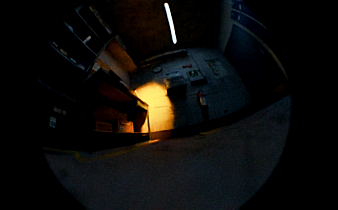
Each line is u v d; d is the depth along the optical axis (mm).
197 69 1796
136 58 2662
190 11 1039
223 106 1473
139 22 1345
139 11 994
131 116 2002
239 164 107
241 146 201
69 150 233
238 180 55
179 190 109
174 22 1466
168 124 1693
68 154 168
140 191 111
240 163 108
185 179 154
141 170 247
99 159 301
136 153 548
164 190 117
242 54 1029
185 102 1753
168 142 1021
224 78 1658
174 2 794
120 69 1991
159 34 1863
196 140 747
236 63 1421
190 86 1846
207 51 2100
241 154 148
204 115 1547
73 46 351
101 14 623
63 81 374
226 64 1762
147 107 1849
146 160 377
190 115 1631
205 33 1746
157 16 1244
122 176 179
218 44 1836
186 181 143
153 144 1004
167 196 92
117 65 1853
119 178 161
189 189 105
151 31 1721
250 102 1232
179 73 2053
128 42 1921
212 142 479
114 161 323
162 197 89
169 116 1745
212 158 238
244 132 342
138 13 1051
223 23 962
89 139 401
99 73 623
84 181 66
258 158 62
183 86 1658
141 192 107
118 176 173
